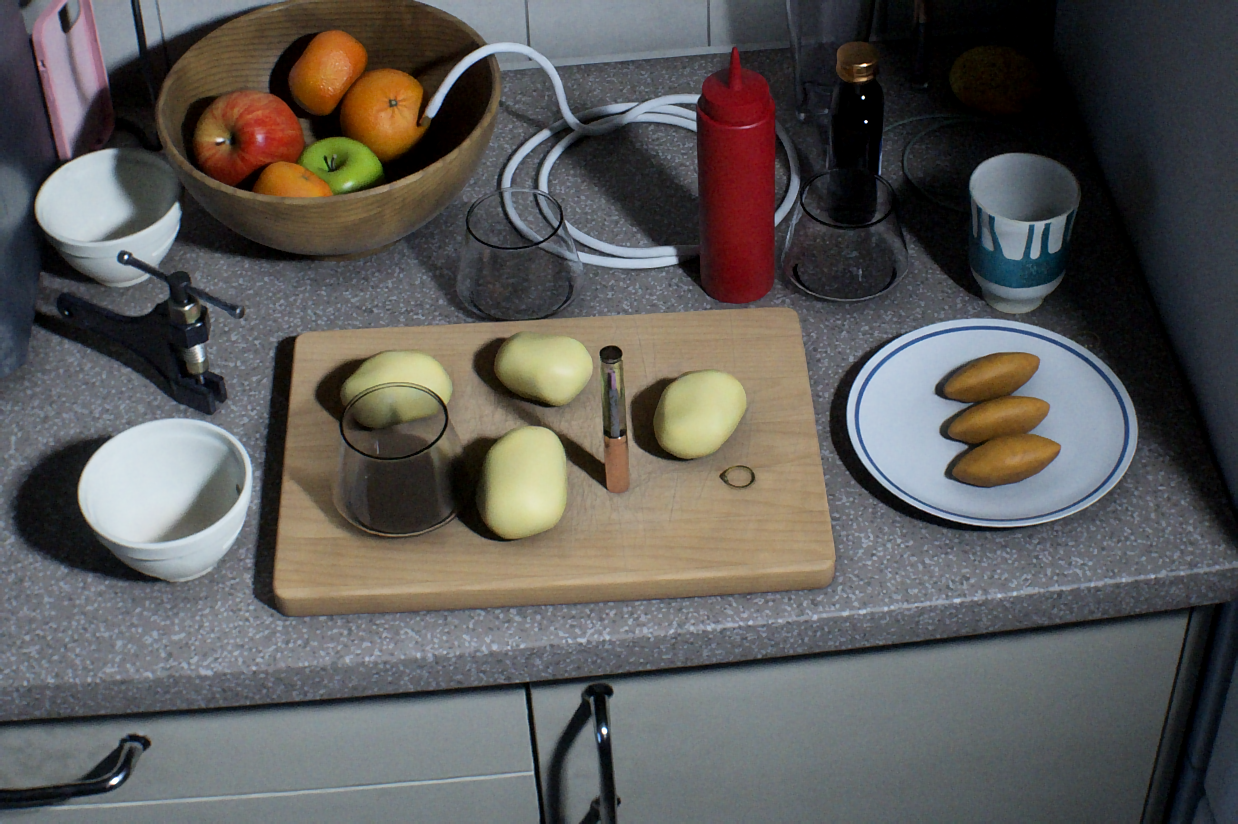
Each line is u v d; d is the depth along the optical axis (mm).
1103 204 1710
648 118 1786
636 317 1580
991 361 1522
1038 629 1492
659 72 1843
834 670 1490
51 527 1450
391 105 1666
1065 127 1785
